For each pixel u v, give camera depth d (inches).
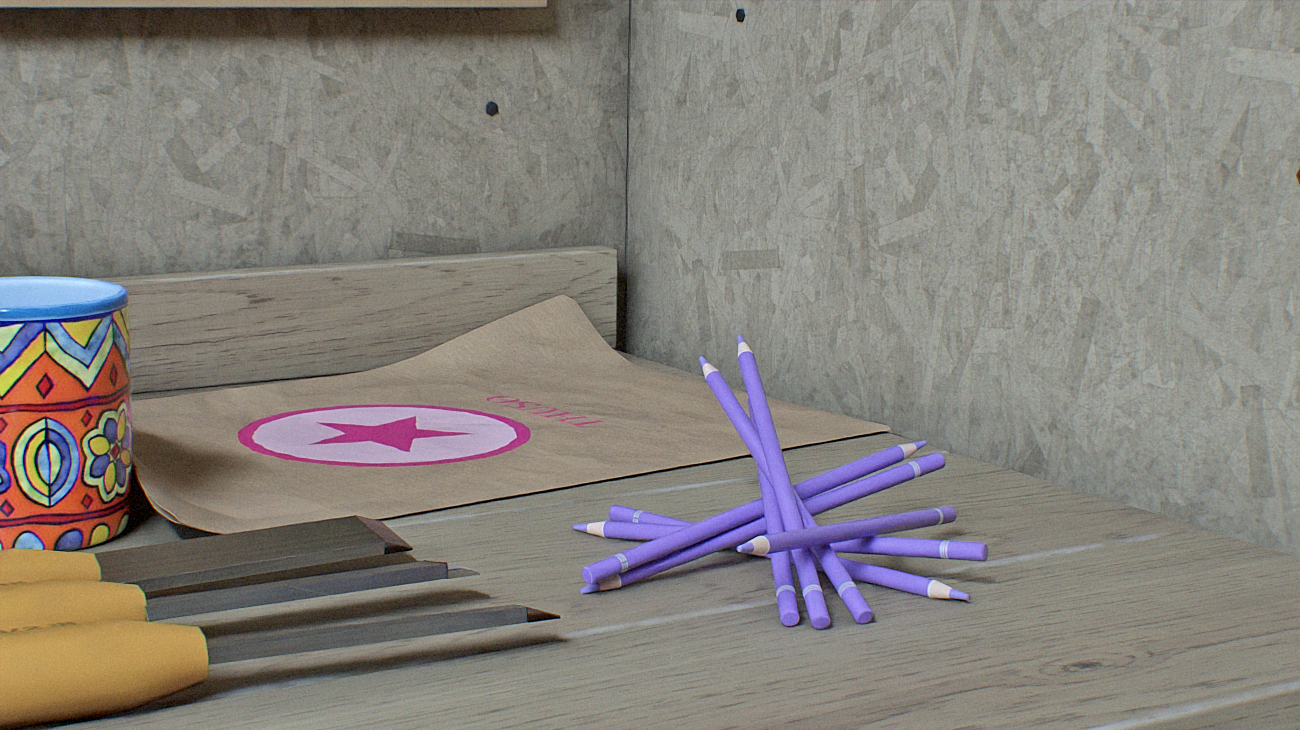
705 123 50.34
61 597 28.84
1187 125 38.07
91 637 27.08
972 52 42.54
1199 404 38.37
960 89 42.92
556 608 32.18
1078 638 31.20
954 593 32.70
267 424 43.76
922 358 44.56
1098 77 39.77
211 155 47.67
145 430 43.05
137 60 46.47
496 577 33.70
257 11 47.70
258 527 35.83
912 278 44.61
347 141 49.29
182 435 42.67
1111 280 39.91
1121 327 39.80
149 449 41.46
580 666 29.63
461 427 43.80
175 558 32.00
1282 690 29.32
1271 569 34.87
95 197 46.47
